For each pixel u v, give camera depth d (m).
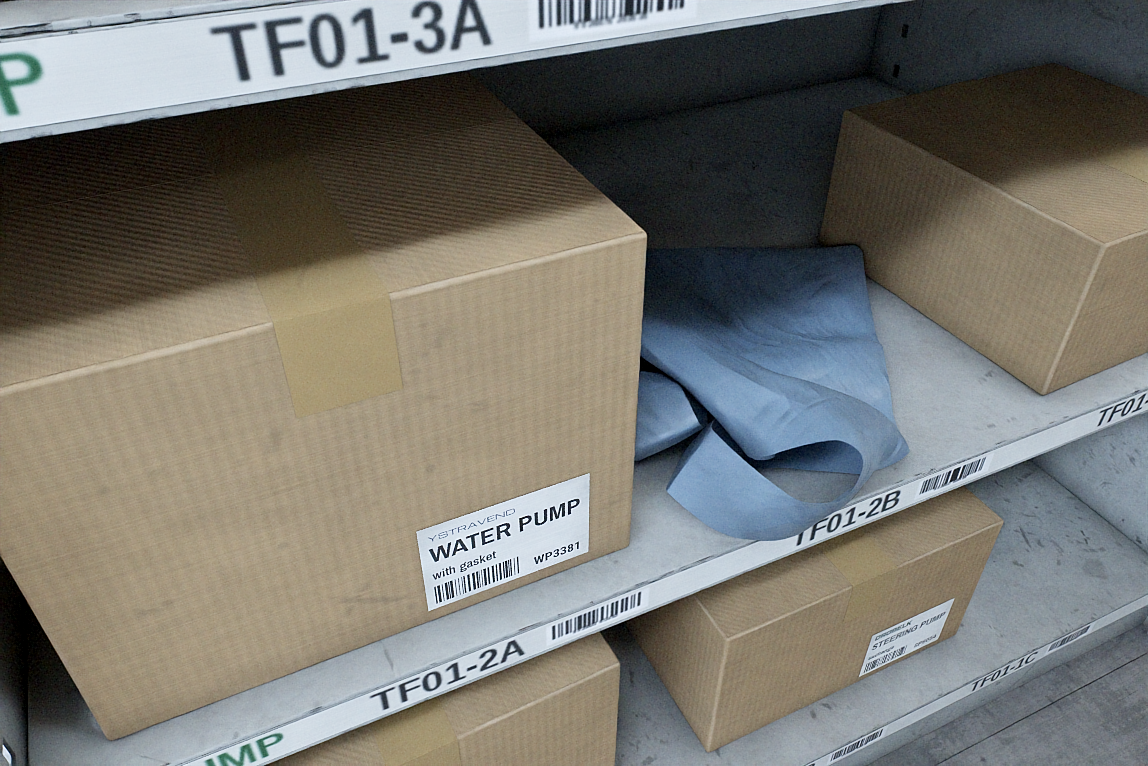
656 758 0.829
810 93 1.160
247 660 0.471
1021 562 1.011
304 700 0.481
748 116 1.101
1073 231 0.620
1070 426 0.674
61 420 0.351
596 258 0.423
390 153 0.494
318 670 0.496
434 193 0.458
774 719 0.853
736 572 0.584
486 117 0.534
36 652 0.504
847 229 0.819
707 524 0.570
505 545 0.510
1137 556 1.019
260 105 0.546
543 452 0.481
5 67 0.257
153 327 0.365
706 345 0.638
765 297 0.776
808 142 1.042
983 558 0.855
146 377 0.357
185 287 0.388
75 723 0.470
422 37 0.303
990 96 0.805
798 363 0.681
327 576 0.462
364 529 0.455
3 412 0.339
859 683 0.890
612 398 0.482
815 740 0.843
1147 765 0.921
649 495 0.601
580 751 0.696
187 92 0.281
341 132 0.516
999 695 0.977
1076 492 1.092
